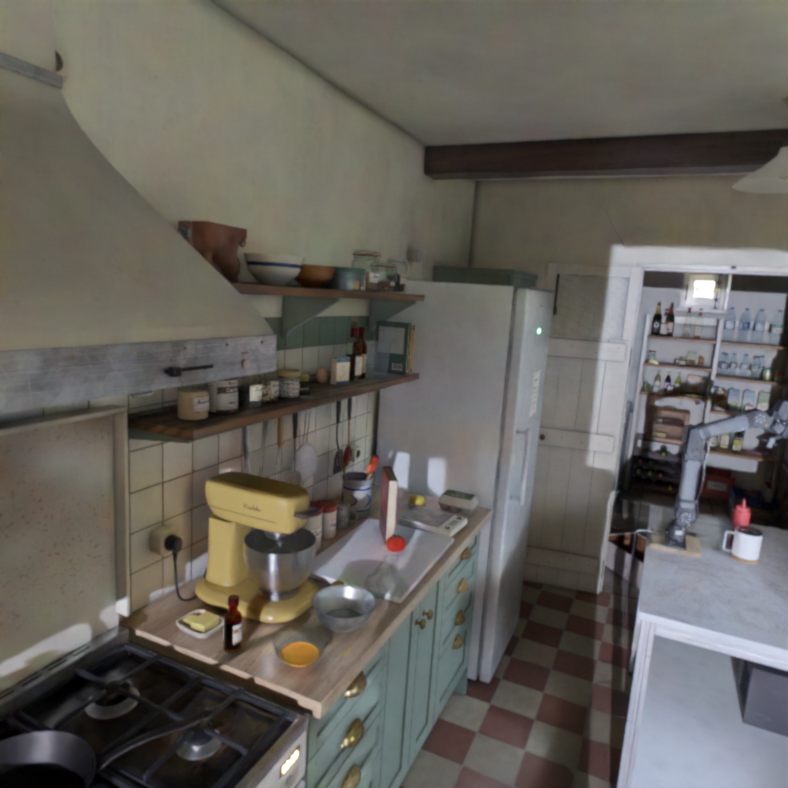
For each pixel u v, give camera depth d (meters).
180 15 1.473
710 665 2.639
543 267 3.612
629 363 3.461
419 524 2.248
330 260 2.263
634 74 1.866
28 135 0.878
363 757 1.677
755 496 5.482
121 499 1.408
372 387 2.178
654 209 3.316
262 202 1.853
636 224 3.364
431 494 2.716
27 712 1.236
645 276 5.862
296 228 2.036
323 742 1.410
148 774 1.058
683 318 5.753
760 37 1.565
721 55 1.689
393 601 1.716
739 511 2.329
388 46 1.771
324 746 1.418
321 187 2.144
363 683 1.524
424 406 2.675
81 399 0.789
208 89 1.589
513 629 3.123
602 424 3.527
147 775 1.056
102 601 1.428
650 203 3.320
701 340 5.409
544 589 3.729
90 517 1.366
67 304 0.791
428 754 2.330
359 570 1.858
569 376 3.540
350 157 2.301
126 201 0.994
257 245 1.858
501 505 2.578
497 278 3.105
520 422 2.598
